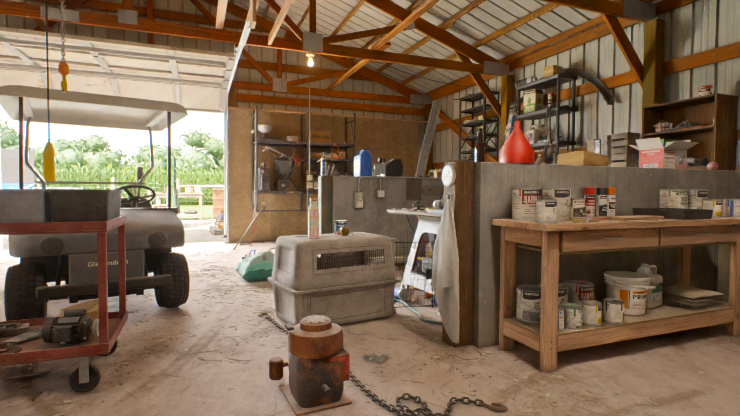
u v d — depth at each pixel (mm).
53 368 2345
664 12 4728
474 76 6871
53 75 6479
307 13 7411
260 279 4594
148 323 3141
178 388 2116
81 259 2916
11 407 1925
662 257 3277
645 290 2647
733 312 2913
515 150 2761
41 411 1891
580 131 5818
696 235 2727
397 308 3574
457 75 8185
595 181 2997
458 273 2565
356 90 8913
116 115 4286
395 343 2755
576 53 5869
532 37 6225
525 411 1910
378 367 2379
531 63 6637
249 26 4302
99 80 6714
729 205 2933
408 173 9196
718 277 3366
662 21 4698
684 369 2373
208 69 6302
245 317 3301
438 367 2383
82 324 2132
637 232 2530
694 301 2820
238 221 7950
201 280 4630
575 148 5851
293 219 8323
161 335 2884
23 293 2858
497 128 7255
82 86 6744
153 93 7133
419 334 2925
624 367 2396
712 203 2890
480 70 6862
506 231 2595
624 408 1942
